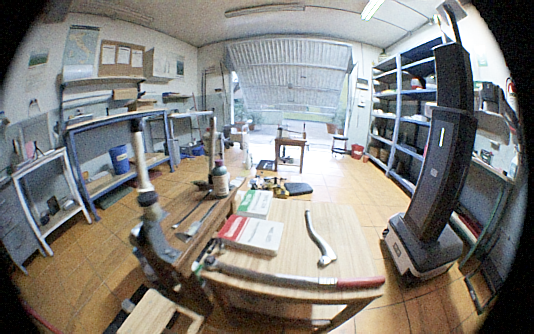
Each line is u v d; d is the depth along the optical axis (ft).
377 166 7.533
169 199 4.491
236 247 1.097
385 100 7.450
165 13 3.966
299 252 1.046
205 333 1.278
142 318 0.616
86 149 3.526
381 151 7.087
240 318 1.572
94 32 1.921
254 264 0.959
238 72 10.135
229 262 0.967
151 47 5.356
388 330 0.883
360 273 0.782
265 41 7.519
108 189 3.432
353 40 6.476
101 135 4.179
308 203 1.663
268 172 6.638
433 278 1.216
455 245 0.983
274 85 10.803
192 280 1.252
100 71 3.188
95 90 3.317
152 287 1.783
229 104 10.368
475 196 1.267
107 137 4.509
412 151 4.256
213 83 10.023
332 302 0.731
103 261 1.851
